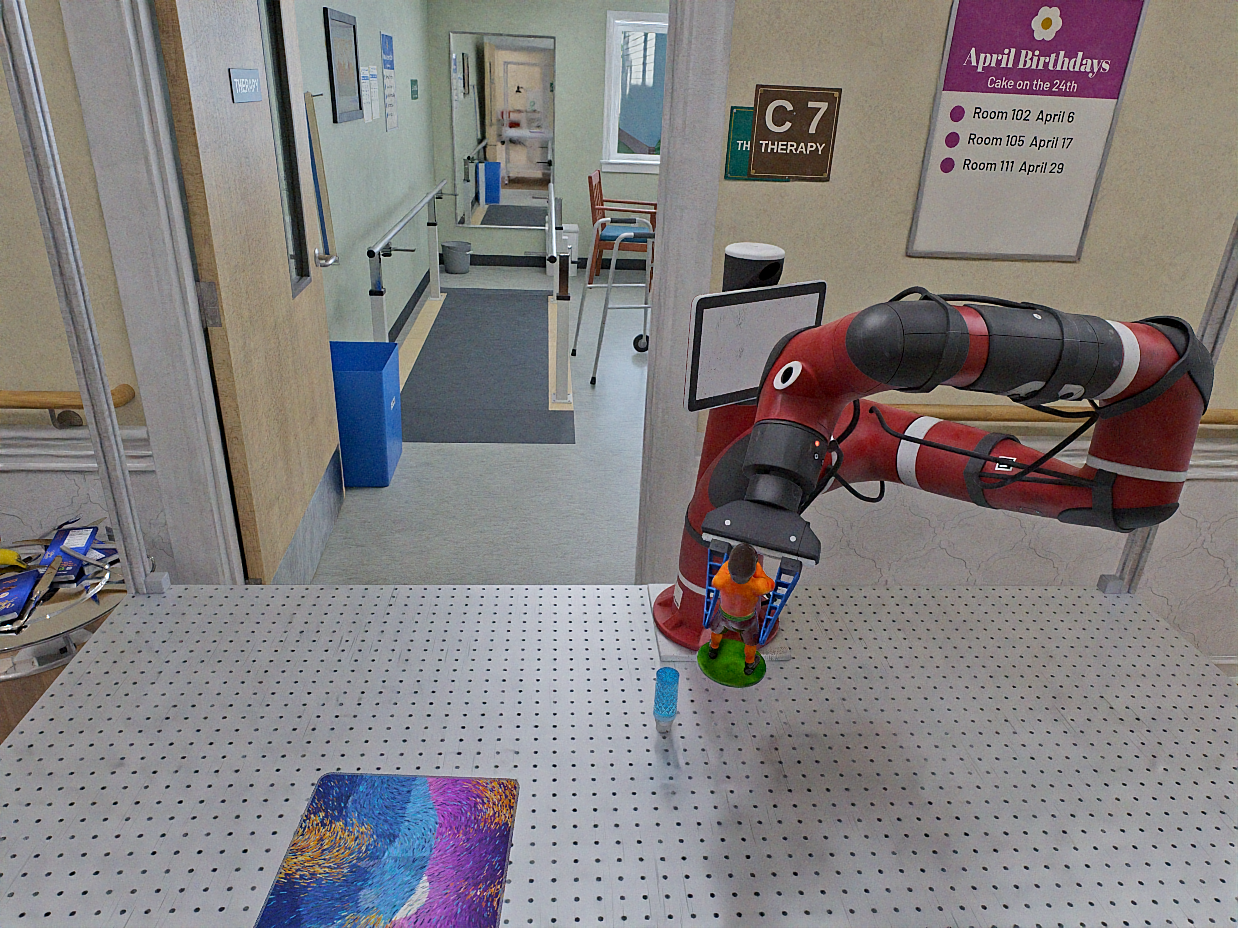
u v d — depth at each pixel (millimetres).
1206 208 1996
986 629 1437
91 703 1175
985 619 1464
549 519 3400
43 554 1827
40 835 972
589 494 3623
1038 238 1991
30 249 1832
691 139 1828
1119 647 1406
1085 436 2229
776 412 890
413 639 1340
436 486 3628
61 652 1609
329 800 1036
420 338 5522
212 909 897
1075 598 1539
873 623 1438
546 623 1396
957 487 1148
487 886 936
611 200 7423
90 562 1764
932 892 956
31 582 1688
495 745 1136
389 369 3536
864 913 927
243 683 1233
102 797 1026
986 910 937
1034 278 2036
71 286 1203
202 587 1447
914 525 2301
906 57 1807
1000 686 1298
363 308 4642
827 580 2354
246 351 2216
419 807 1032
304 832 991
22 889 908
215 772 1075
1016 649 1388
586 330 6013
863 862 989
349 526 3276
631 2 7105
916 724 1211
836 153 1878
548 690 1243
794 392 879
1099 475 989
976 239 1981
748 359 1191
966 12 1775
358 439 3490
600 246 7090
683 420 2100
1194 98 1889
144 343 1916
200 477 2073
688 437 2116
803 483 889
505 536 3258
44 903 895
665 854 987
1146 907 950
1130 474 968
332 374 3246
